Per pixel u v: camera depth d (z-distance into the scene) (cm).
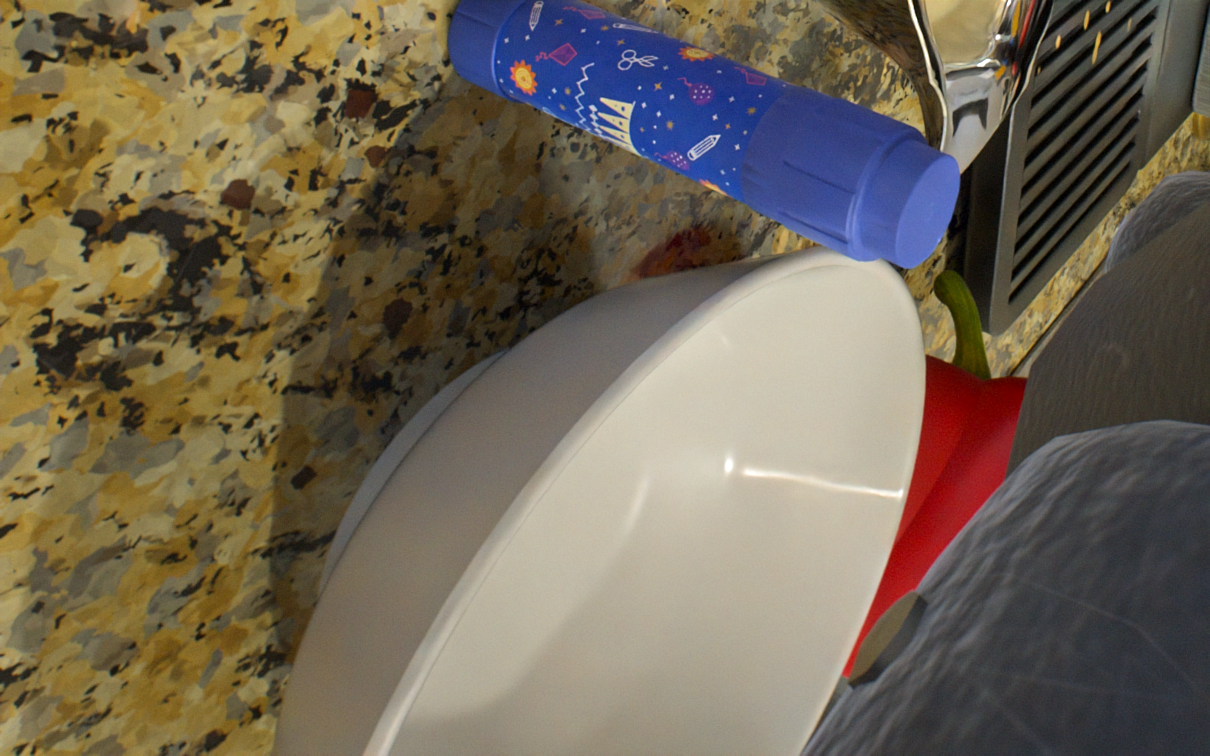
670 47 19.0
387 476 21.7
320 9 18.3
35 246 15.9
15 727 17.8
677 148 18.2
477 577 16.2
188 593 19.5
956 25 26.0
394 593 17.1
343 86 19.0
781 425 27.7
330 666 17.4
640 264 26.8
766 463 28.0
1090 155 44.4
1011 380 34.1
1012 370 50.6
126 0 15.9
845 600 28.3
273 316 19.2
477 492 17.3
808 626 28.1
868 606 28.4
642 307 20.0
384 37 19.4
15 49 15.0
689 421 27.3
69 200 16.1
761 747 27.2
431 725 23.6
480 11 20.1
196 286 18.0
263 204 18.5
